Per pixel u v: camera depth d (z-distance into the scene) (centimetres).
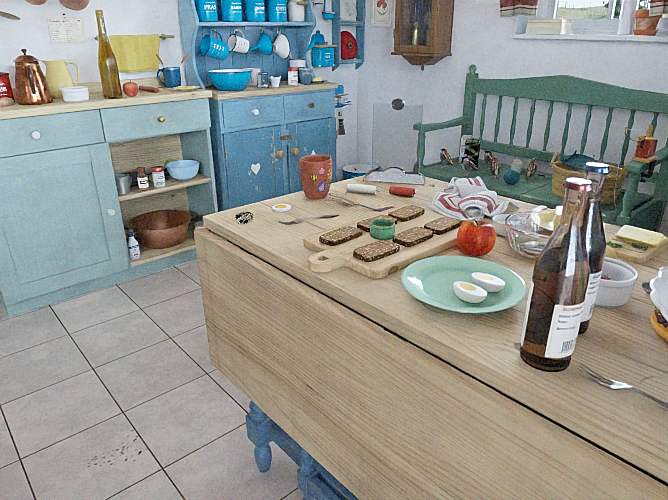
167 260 255.6
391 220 95.4
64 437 149.3
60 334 200.8
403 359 68.5
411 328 69.5
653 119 212.0
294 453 123.8
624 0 215.7
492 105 271.8
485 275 78.3
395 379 71.0
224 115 246.6
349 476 88.4
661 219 221.8
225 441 148.1
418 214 104.7
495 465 60.8
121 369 179.9
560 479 54.0
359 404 79.7
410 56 289.9
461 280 80.4
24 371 178.6
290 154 279.0
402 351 68.5
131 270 244.2
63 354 188.2
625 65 217.8
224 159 254.3
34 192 201.1
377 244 89.1
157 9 243.0
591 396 55.6
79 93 202.3
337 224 105.7
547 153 251.3
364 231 97.4
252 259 96.3
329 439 90.2
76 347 192.5
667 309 52.5
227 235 104.5
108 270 230.8
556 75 237.4
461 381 62.6
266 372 102.3
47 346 193.1
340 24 309.2
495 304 72.6
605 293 72.3
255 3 259.3
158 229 272.3
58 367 180.9
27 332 202.2
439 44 273.7
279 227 104.3
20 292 208.1
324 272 84.7
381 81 327.1
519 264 87.3
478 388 61.3
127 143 252.1
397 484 77.8
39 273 211.7
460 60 279.0
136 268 245.6
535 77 245.0
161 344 194.3
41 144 196.9
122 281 242.8
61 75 211.9
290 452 125.4
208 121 241.7
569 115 238.4
